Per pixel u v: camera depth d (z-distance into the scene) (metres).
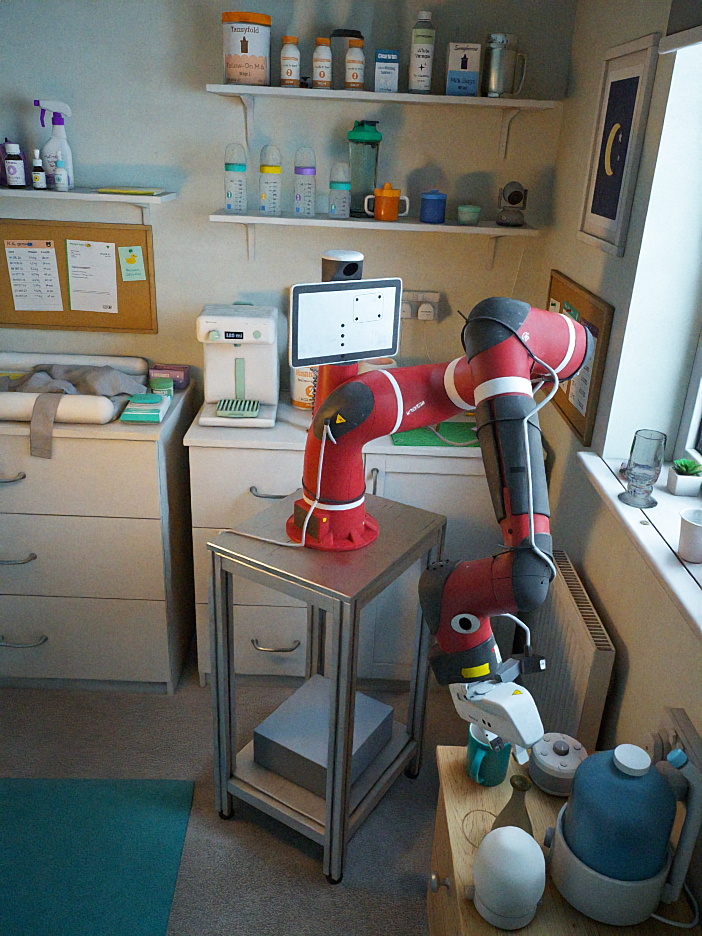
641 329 1.617
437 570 1.156
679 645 1.306
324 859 1.793
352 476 1.635
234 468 2.115
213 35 2.109
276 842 1.910
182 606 2.467
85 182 2.257
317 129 2.201
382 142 2.214
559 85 2.156
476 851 1.259
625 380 1.661
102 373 2.175
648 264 1.565
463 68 1.988
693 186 1.507
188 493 2.489
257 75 2.006
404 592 2.279
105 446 2.036
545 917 1.157
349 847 1.906
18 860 1.820
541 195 2.270
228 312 2.090
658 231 1.540
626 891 1.108
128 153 2.226
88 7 2.083
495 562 1.106
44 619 2.248
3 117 2.189
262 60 2.002
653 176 1.502
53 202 2.279
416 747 2.059
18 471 2.064
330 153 2.226
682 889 1.211
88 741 2.194
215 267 2.352
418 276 2.362
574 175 2.039
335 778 1.694
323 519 1.652
